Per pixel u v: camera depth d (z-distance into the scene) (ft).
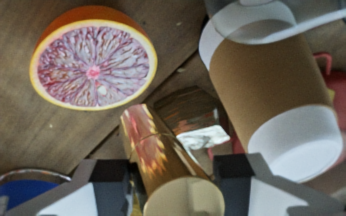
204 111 0.803
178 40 0.742
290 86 0.490
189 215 0.253
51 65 0.592
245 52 0.555
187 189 0.248
